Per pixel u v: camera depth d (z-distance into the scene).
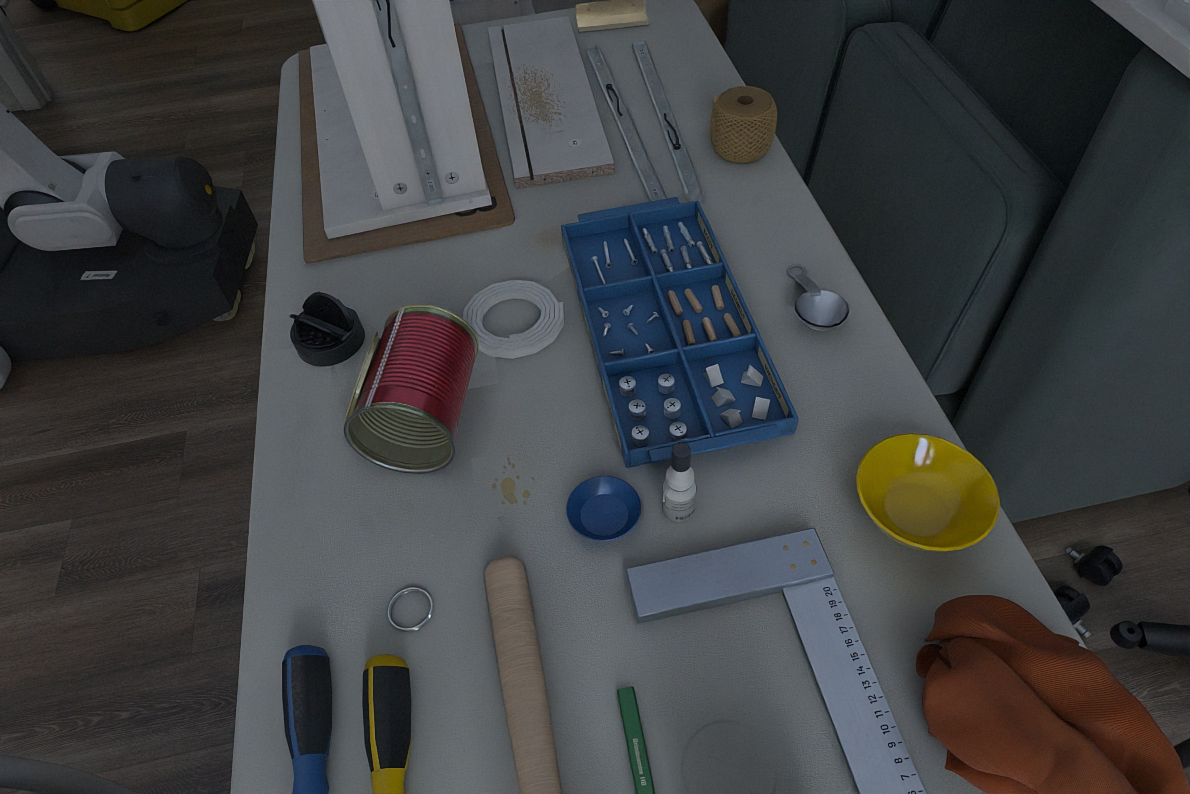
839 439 0.685
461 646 0.591
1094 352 1.034
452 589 0.619
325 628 0.606
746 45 1.788
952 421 1.380
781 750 0.535
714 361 0.741
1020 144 1.145
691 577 0.599
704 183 0.908
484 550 0.639
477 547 0.641
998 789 0.486
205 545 1.505
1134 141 0.866
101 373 1.791
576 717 0.555
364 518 0.663
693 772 0.529
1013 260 1.119
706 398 0.715
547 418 0.716
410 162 0.837
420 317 0.683
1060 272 1.021
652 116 0.995
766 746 0.537
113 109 2.471
